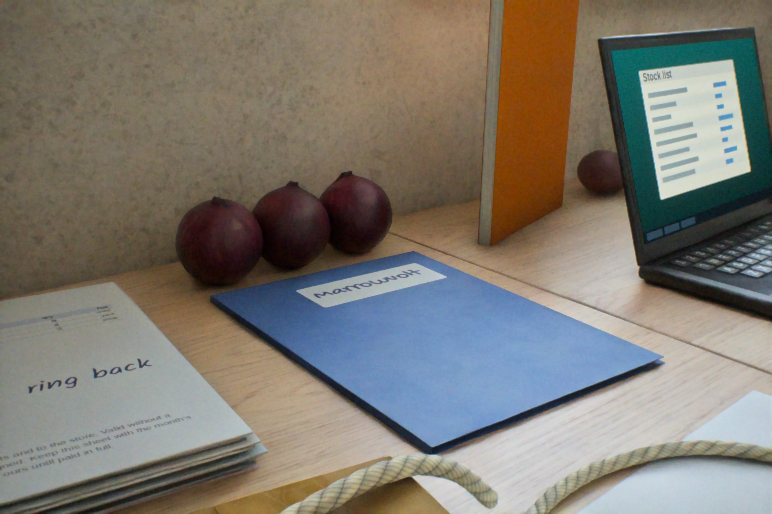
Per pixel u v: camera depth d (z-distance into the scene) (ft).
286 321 2.360
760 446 1.738
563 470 1.714
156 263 2.895
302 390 2.019
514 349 2.210
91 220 2.711
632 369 2.113
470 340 2.259
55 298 2.323
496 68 2.909
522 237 3.205
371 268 2.788
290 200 2.723
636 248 2.751
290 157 3.131
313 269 2.828
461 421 1.854
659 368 2.163
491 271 2.838
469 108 3.651
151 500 1.596
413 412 1.888
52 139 2.569
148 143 2.767
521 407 1.918
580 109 4.129
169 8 2.696
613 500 1.611
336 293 2.569
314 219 2.729
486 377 2.056
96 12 2.556
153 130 2.766
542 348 2.219
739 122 3.253
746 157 3.272
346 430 1.848
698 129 3.045
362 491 1.138
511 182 3.148
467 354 2.177
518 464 1.732
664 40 2.934
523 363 2.132
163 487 1.616
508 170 3.106
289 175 3.149
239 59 2.898
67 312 2.232
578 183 4.036
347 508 1.140
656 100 2.873
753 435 1.842
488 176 3.033
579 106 4.119
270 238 2.706
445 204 3.707
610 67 2.707
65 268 2.697
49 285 2.678
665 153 2.889
